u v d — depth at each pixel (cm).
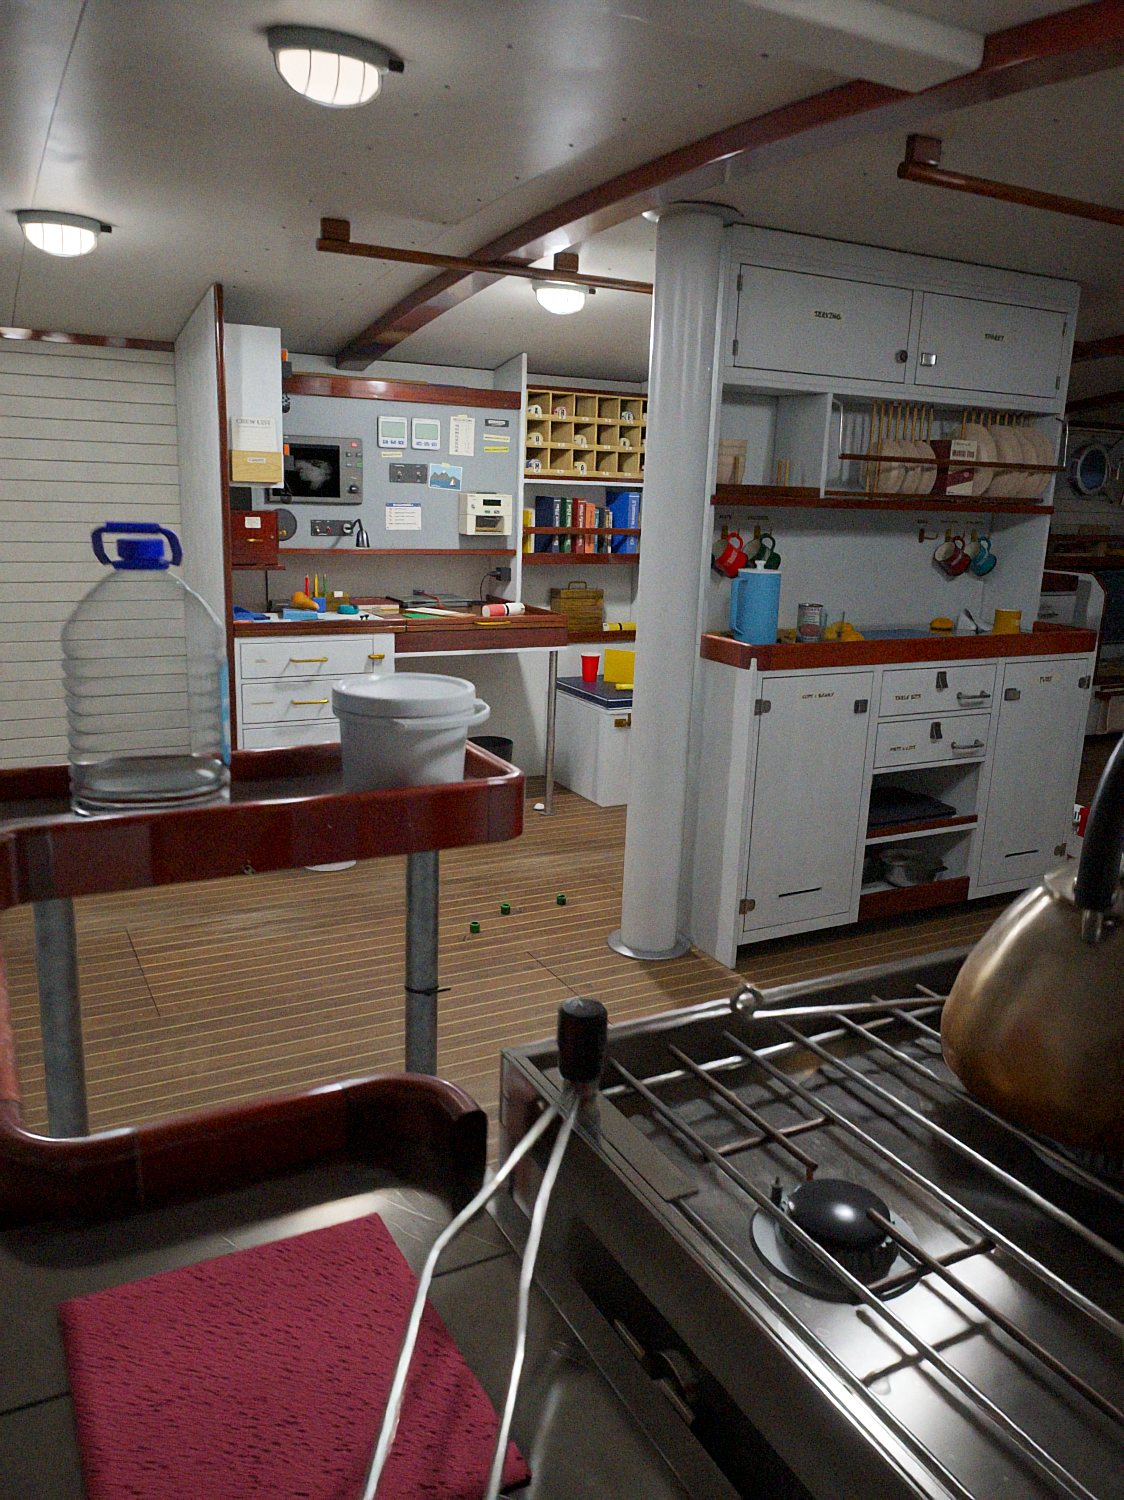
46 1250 61.9
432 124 228.8
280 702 398.9
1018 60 164.5
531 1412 52.5
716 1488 48.9
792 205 282.6
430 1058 166.8
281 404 382.3
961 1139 72.0
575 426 507.3
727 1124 72.7
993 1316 51.8
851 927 349.9
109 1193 65.2
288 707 400.7
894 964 86.4
